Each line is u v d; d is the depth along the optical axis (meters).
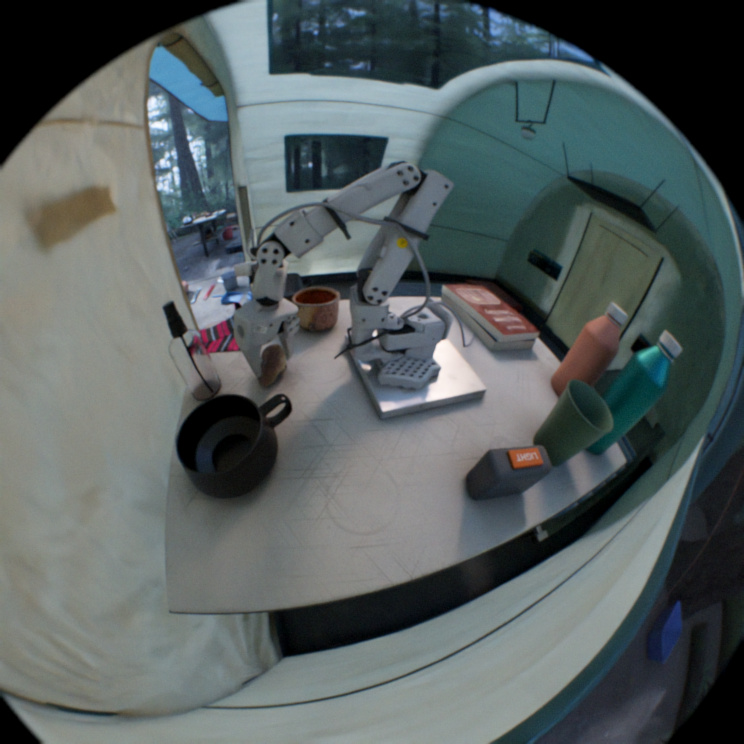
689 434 0.440
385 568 0.211
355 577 0.205
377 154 1.219
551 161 0.877
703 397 0.553
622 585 0.105
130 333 0.292
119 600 0.168
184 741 0.064
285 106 0.641
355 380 0.342
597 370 0.269
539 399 0.343
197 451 0.254
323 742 0.088
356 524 0.234
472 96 0.471
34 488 0.095
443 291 0.476
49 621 0.057
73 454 0.165
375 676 0.301
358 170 1.364
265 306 0.235
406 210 0.161
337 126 0.903
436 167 1.350
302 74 0.369
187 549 0.205
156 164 7.155
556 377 0.347
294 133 0.917
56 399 0.141
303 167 1.260
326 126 0.892
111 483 0.223
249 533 0.222
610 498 1.116
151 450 0.343
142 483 0.301
